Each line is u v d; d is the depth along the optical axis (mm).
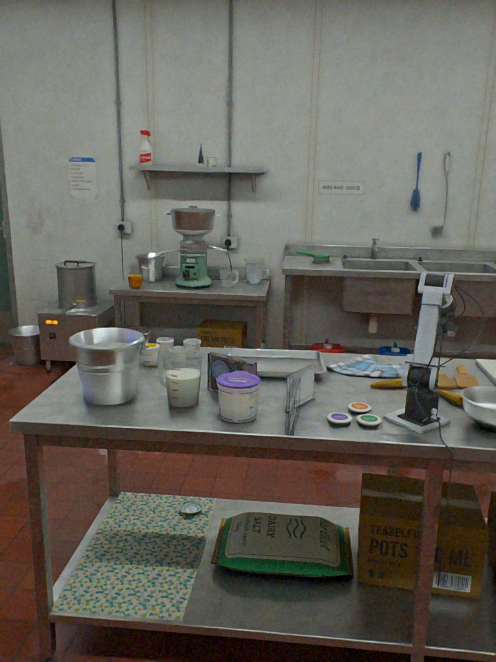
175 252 4860
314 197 4646
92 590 2034
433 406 1733
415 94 4393
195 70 4493
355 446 1655
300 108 4491
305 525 2226
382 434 1690
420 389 1733
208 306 4950
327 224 4689
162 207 4777
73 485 3077
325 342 4672
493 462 1664
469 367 2276
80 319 4564
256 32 4388
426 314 1742
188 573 2124
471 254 4608
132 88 4568
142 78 4543
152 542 2291
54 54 4560
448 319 2020
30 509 1835
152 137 4646
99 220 4852
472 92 4355
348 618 1932
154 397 1923
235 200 4709
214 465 3304
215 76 4490
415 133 4460
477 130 4416
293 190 4647
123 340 1976
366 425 1737
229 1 4334
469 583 2018
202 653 2044
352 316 4858
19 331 4990
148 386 2017
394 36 4310
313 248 4709
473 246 4628
